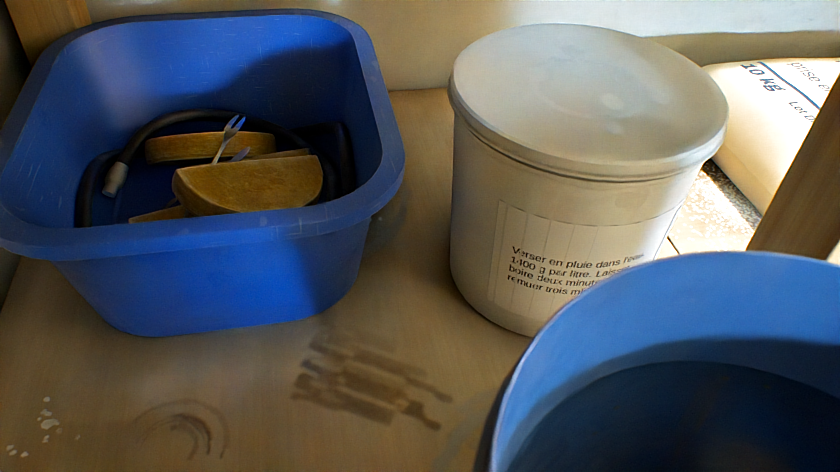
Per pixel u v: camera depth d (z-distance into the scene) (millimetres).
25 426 481
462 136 488
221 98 722
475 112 450
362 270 616
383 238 650
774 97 696
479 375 531
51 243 416
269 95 731
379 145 519
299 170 595
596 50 533
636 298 299
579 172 420
